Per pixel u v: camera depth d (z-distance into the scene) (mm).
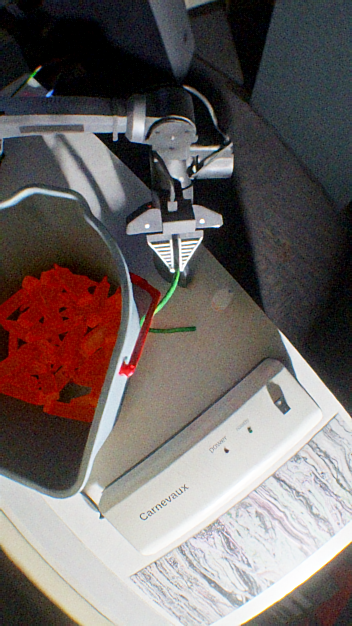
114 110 286
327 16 847
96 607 403
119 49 1290
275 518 522
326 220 1594
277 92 1423
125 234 619
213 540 516
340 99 1099
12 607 99
